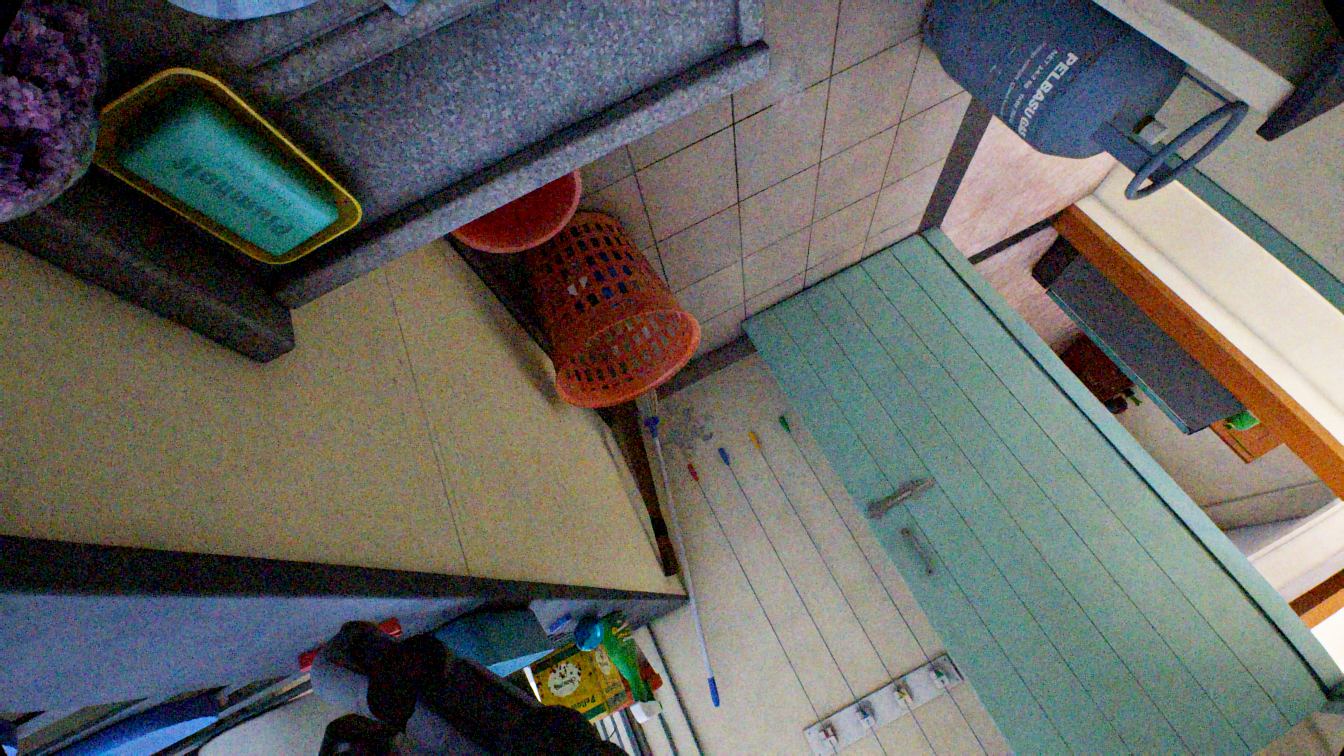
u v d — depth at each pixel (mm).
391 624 431
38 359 247
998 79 1225
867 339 2197
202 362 340
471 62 338
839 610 1967
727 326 2316
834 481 2152
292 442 384
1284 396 2371
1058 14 1108
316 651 409
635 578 1308
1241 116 1026
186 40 270
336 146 344
